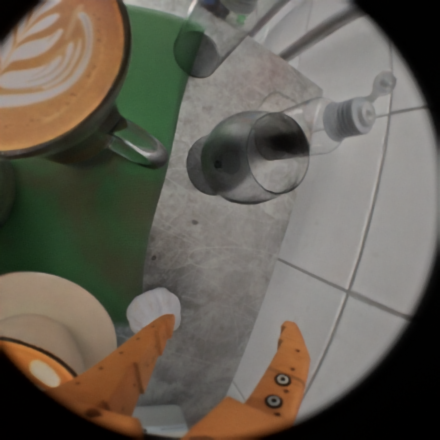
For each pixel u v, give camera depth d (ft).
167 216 0.729
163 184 0.719
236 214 0.817
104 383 0.205
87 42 0.206
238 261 0.832
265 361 0.854
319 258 0.807
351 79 0.903
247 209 0.832
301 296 0.821
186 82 0.720
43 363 0.401
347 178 0.802
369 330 0.552
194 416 0.814
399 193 0.604
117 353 0.256
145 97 0.678
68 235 0.627
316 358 0.666
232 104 0.786
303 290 0.823
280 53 1.233
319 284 0.769
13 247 0.575
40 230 0.600
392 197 0.623
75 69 0.205
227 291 0.824
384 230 0.618
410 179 0.581
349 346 0.586
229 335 0.840
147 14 0.661
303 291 0.821
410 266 0.512
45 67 0.194
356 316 0.606
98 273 0.660
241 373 0.944
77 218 0.634
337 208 0.805
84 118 0.207
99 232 0.656
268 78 0.833
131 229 0.688
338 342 0.624
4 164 0.472
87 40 0.206
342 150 0.860
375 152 0.719
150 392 0.742
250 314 0.867
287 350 0.246
